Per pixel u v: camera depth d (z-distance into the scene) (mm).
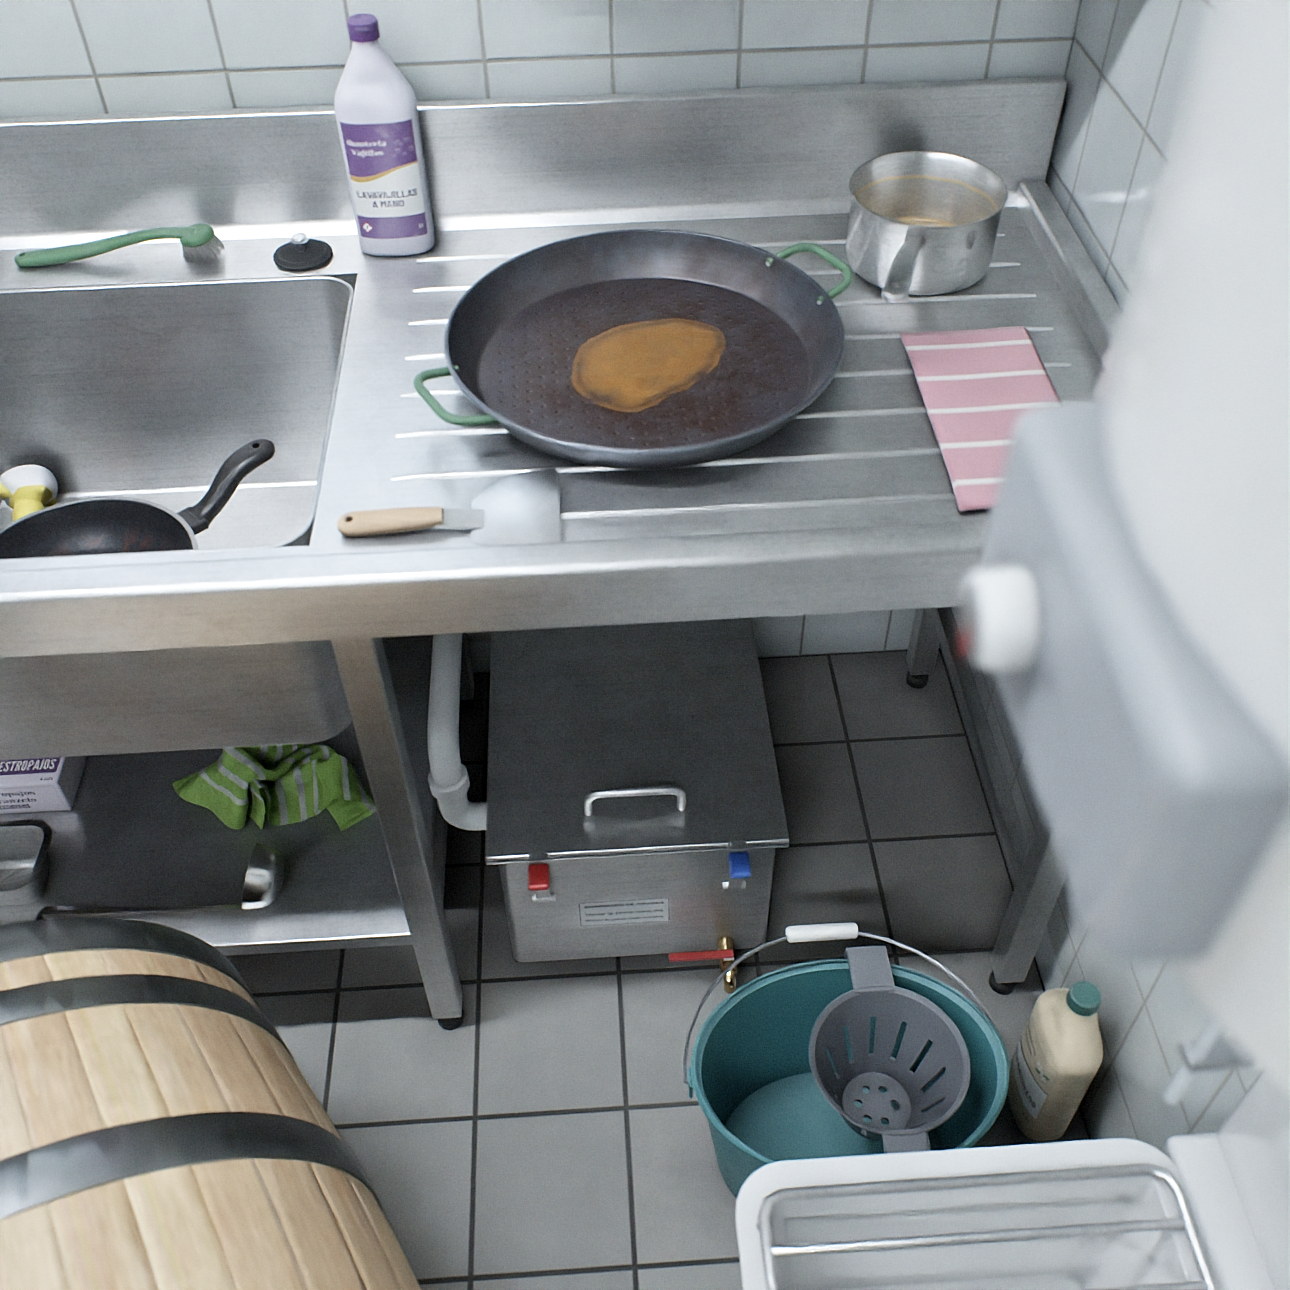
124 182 1562
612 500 1249
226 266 1565
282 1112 1217
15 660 1302
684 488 1261
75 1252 987
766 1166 1240
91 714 1372
